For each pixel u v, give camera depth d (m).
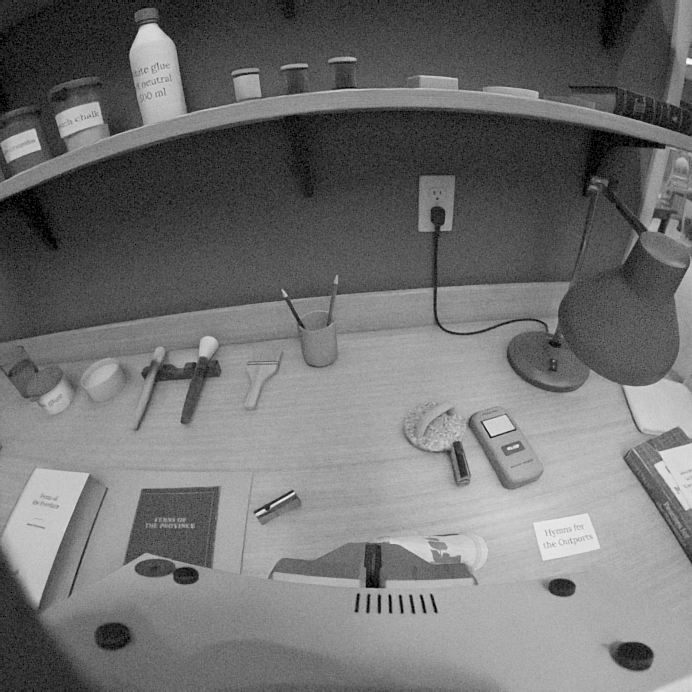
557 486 0.414
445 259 0.676
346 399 0.587
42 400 0.547
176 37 0.369
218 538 0.391
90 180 0.496
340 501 0.436
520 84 0.449
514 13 0.367
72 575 0.320
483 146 0.527
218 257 0.636
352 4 0.367
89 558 0.349
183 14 0.346
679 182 3.548
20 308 0.644
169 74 0.323
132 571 0.058
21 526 0.327
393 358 0.664
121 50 0.362
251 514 0.423
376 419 0.547
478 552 0.136
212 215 0.580
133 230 0.575
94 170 0.486
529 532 0.369
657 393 0.505
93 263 0.605
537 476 0.414
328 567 0.077
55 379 0.562
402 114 0.490
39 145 0.347
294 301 0.687
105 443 0.522
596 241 0.654
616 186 0.384
